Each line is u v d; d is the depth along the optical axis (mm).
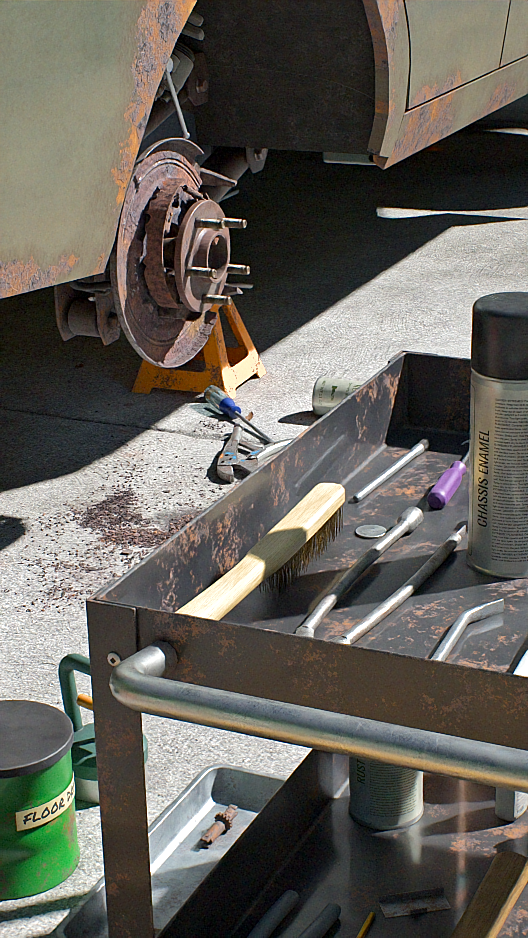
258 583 1195
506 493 1237
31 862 1627
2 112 1633
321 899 1386
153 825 1683
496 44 3041
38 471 2697
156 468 2696
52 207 1756
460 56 2869
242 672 1049
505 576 1260
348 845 1457
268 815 1391
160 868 1669
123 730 1100
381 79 2584
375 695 1014
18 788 1596
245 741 1900
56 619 2200
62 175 1757
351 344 3289
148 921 1147
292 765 1850
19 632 2167
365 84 2632
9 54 1625
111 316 2437
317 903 1382
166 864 1675
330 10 2547
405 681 1002
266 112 2735
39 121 1696
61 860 1651
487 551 1260
